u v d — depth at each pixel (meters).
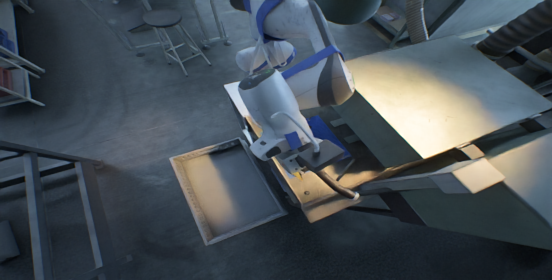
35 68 2.088
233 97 1.103
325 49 0.328
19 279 1.361
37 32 2.417
